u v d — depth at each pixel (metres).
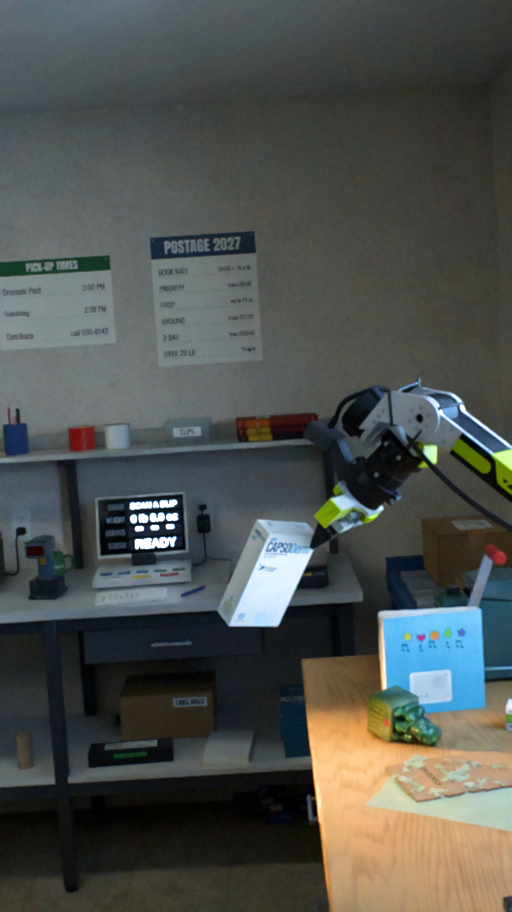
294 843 3.543
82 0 2.558
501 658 2.232
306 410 3.787
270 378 3.777
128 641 3.251
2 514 3.829
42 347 3.768
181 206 3.721
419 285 3.743
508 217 3.526
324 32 2.950
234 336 3.760
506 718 1.953
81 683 3.888
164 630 3.248
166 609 3.191
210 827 3.700
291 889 3.247
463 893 1.400
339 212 3.720
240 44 3.016
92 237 3.733
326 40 3.030
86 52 2.999
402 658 2.057
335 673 2.355
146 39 2.910
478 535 3.086
